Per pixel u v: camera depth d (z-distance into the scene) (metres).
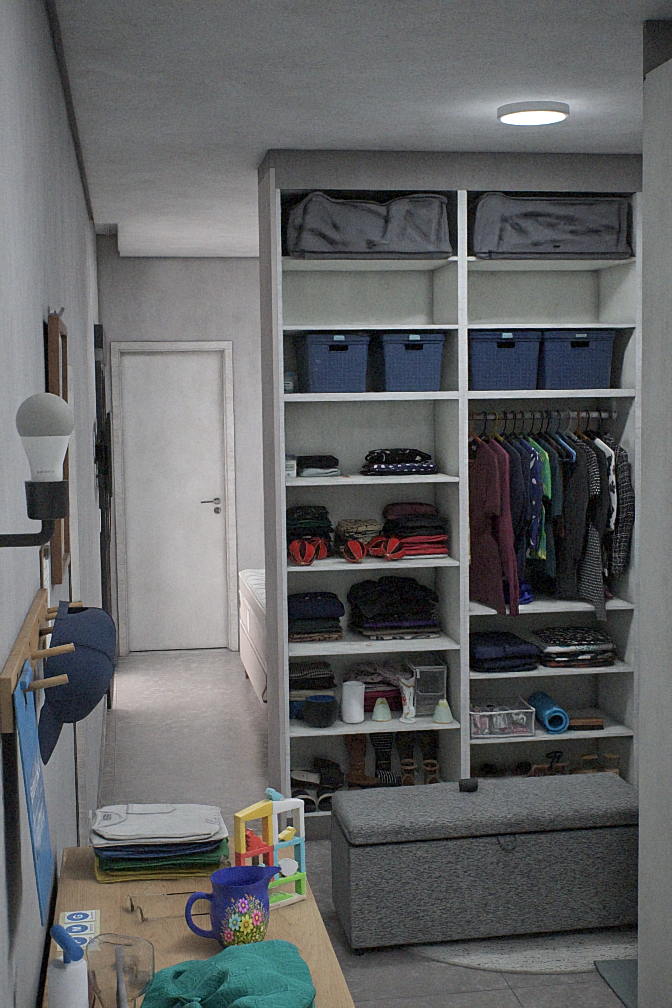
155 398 9.320
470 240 5.344
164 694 8.097
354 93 4.219
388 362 5.347
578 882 4.370
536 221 5.308
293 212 5.168
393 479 5.347
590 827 4.771
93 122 4.608
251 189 6.174
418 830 4.270
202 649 9.508
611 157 5.368
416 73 3.965
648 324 3.463
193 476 9.406
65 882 2.544
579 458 5.491
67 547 3.214
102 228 8.743
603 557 5.601
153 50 3.657
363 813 4.361
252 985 1.898
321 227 5.171
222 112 4.475
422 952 4.304
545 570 5.558
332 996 2.048
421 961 4.253
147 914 2.382
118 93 4.171
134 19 3.352
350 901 4.263
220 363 9.368
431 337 5.349
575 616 5.977
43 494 1.388
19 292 2.165
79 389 4.905
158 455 9.356
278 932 2.294
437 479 5.374
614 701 5.805
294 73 3.943
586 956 4.249
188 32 3.480
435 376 5.381
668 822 3.422
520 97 4.310
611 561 5.643
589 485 5.510
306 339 5.282
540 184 5.334
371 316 5.724
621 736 5.733
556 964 4.196
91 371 6.774
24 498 2.151
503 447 5.537
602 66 3.910
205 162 5.437
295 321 5.676
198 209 6.816
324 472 5.545
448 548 5.602
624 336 5.572
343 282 5.693
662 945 3.483
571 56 3.788
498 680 5.947
